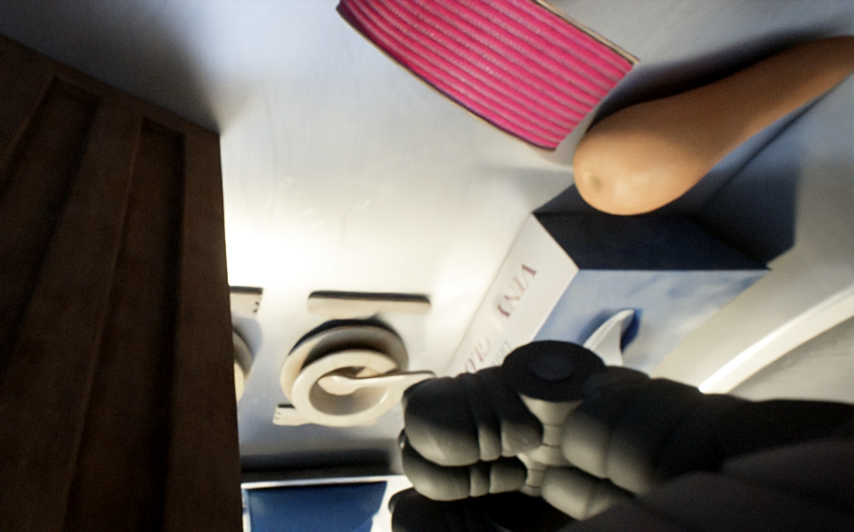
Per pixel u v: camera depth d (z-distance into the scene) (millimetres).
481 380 84
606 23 332
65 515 146
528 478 94
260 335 498
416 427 84
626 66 227
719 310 408
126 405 181
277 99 344
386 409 536
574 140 382
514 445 80
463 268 459
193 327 210
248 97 342
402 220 418
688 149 327
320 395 538
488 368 87
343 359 479
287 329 495
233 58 325
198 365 196
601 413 73
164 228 266
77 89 311
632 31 338
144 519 157
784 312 388
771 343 398
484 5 203
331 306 469
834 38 346
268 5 307
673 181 335
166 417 178
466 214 419
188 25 311
